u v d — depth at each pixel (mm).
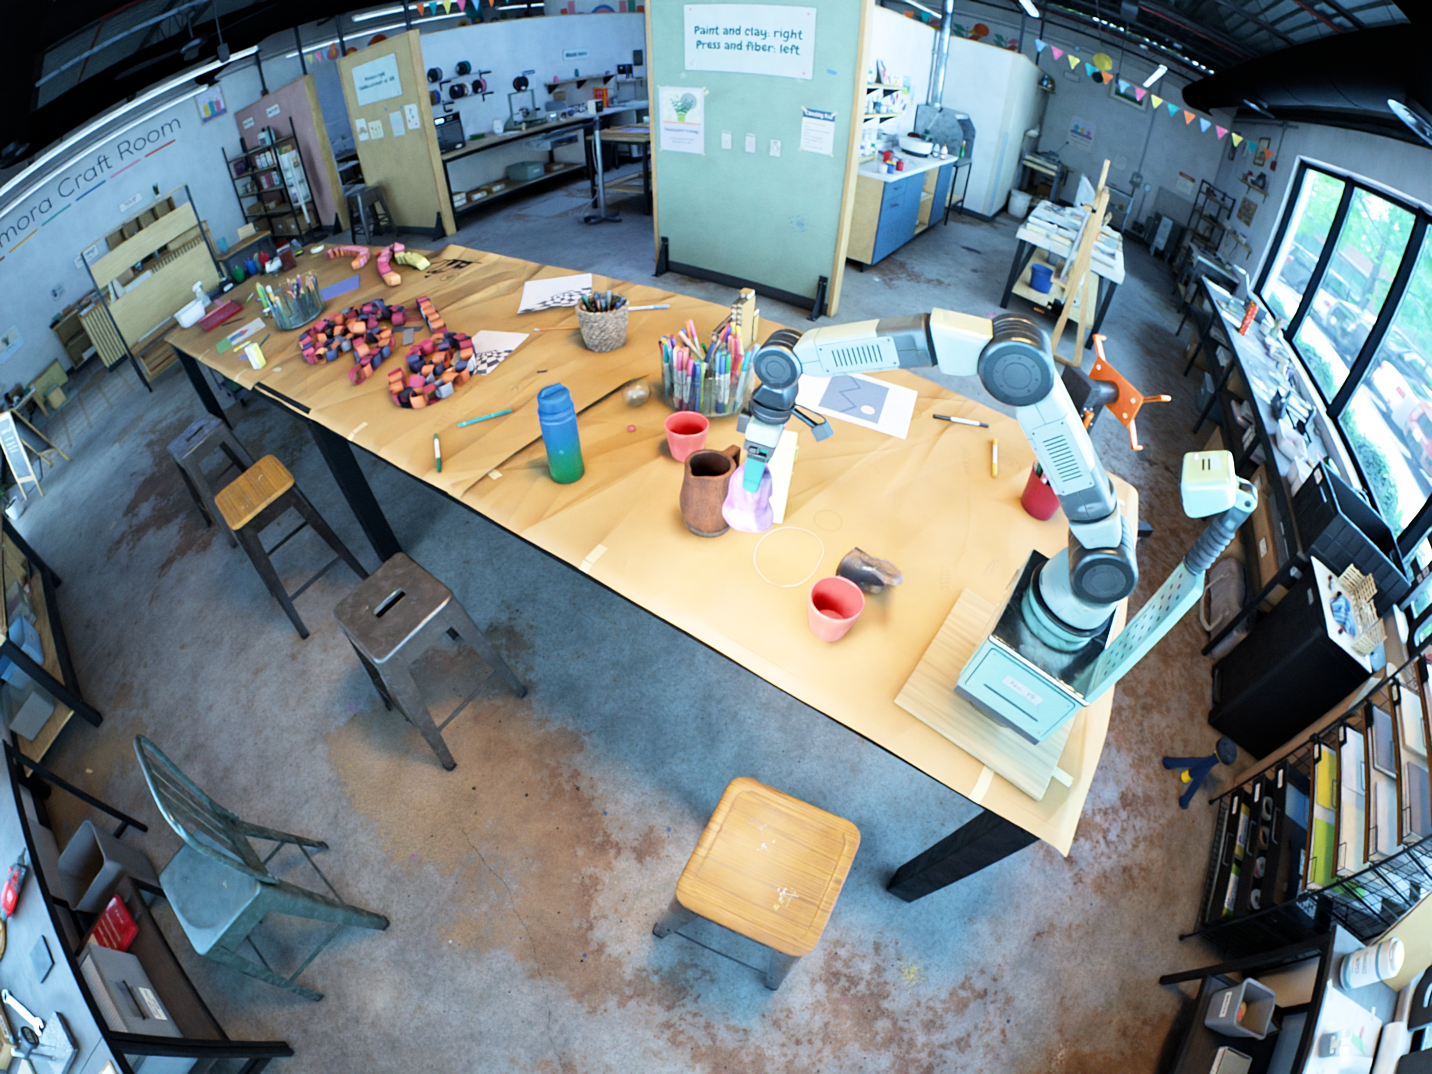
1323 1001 619
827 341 704
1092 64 4581
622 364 1733
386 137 4229
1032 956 1552
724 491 1209
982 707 999
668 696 2121
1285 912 1061
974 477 1442
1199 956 1431
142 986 1139
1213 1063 1000
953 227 5196
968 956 1580
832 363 724
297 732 2047
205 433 2243
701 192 3398
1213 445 2855
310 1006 1491
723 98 2719
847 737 2018
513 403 1637
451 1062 1436
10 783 992
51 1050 599
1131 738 1949
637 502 1389
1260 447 2231
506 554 2502
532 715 2088
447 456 1513
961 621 1172
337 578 2466
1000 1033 1426
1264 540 1888
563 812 1894
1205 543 528
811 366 742
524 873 1782
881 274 4169
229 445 2368
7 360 3855
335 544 2206
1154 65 3842
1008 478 1445
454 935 1664
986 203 5307
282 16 2356
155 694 2137
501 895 1741
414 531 2602
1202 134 4201
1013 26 4850
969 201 5423
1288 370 2424
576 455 1373
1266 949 1208
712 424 1550
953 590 1236
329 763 1980
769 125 2743
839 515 1358
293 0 2284
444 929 1673
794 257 3445
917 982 1552
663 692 2130
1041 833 943
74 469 3391
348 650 2252
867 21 1876
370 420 1645
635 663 2197
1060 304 2988
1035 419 639
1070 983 1480
